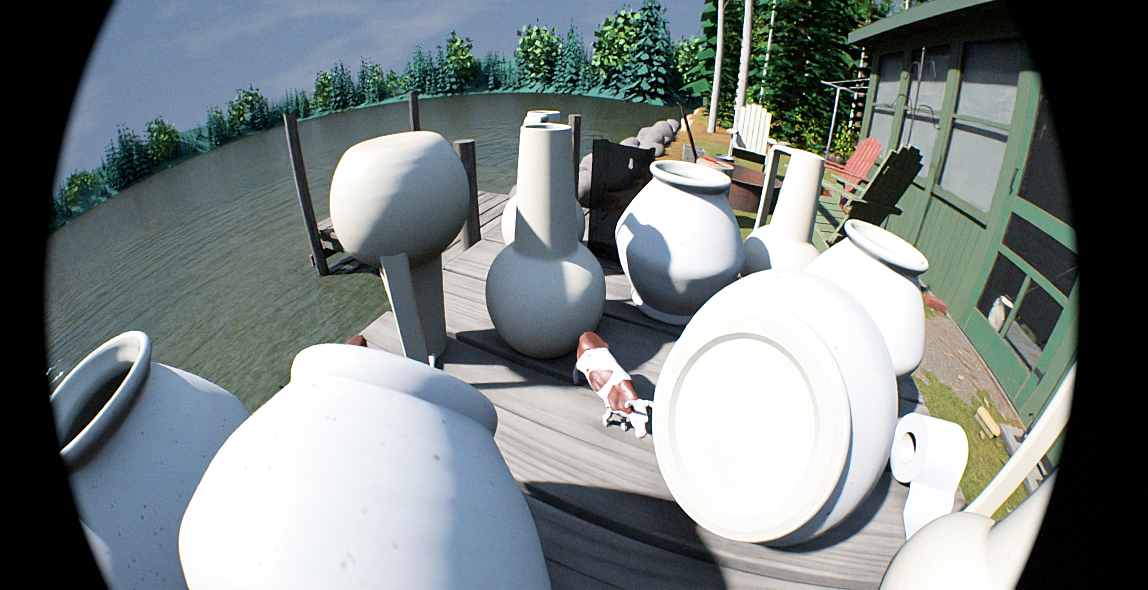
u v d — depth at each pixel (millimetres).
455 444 137
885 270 273
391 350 438
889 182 1424
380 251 292
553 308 368
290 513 77
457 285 579
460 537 104
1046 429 68
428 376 147
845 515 155
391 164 272
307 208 2115
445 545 98
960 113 1347
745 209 2849
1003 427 688
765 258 490
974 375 1028
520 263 384
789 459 154
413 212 286
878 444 143
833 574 198
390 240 287
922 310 259
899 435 268
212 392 170
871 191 1486
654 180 463
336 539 78
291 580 64
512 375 413
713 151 5896
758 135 4114
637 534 267
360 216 272
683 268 412
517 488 163
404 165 277
